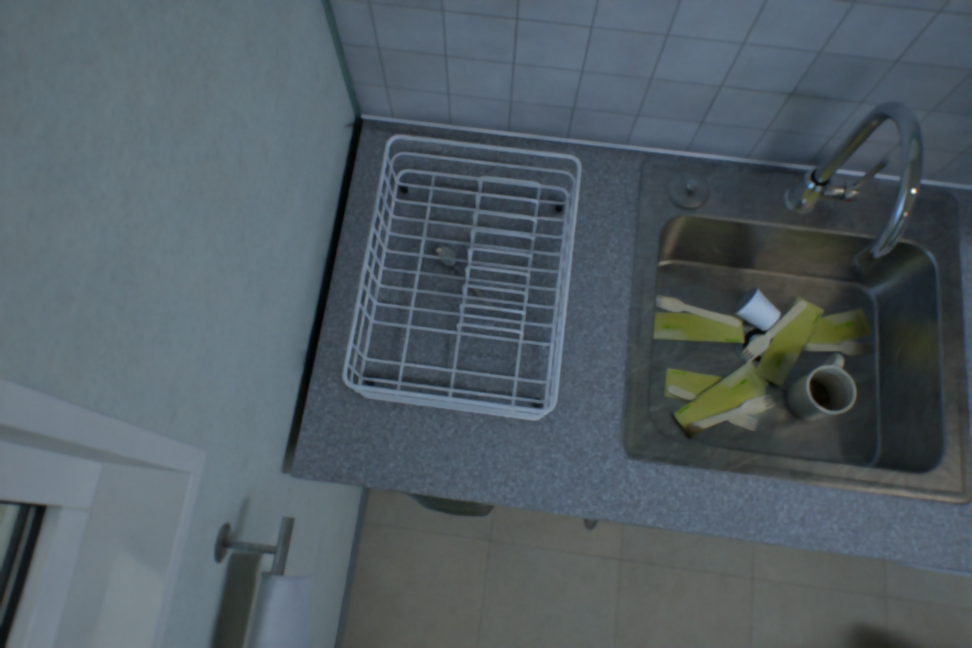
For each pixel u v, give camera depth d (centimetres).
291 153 102.4
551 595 195.4
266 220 95.7
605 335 121.8
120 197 60.6
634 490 114.6
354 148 138.5
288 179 102.4
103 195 58.1
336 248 134.3
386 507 202.1
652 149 131.0
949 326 121.6
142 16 60.3
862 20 95.3
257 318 97.1
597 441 116.8
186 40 68.3
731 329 139.2
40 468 71.1
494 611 194.4
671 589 195.6
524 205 128.7
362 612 194.5
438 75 119.0
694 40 103.3
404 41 112.0
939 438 117.6
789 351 137.2
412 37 110.9
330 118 119.7
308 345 123.8
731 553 198.1
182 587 83.9
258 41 85.6
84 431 59.5
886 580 195.9
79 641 77.5
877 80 105.9
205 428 84.6
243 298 91.1
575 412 118.1
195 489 83.7
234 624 104.2
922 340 125.6
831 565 197.1
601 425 117.5
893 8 92.6
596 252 126.0
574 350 121.1
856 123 116.2
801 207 126.2
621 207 128.4
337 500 165.4
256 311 96.3
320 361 120.8
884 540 112.2
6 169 46.8
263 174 92.5
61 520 75.9
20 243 49.0
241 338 92.2
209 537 90.3
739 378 135.9
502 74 116.4
